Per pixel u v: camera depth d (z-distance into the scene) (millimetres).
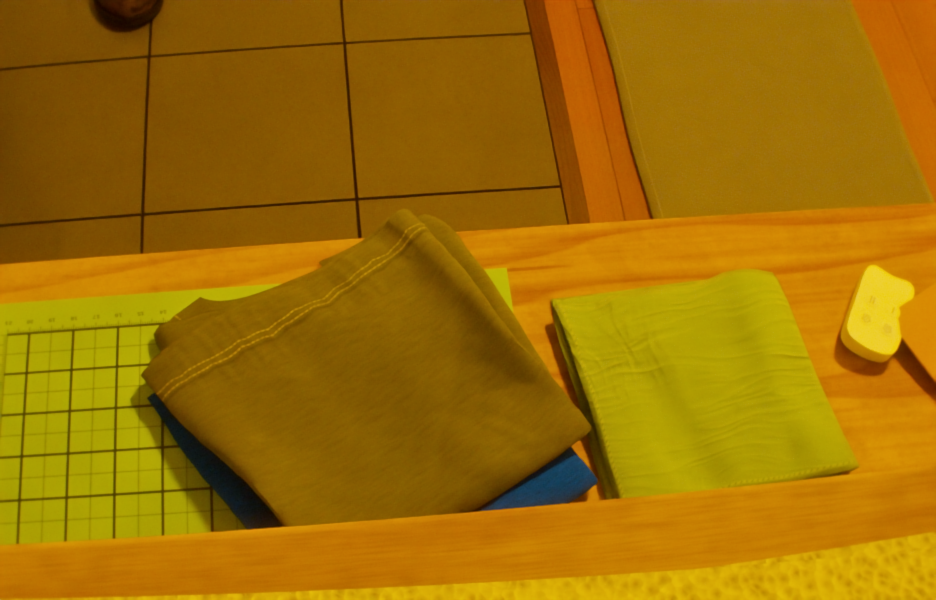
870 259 766
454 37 2003
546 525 143
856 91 1967
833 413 703
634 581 134
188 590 137
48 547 138
